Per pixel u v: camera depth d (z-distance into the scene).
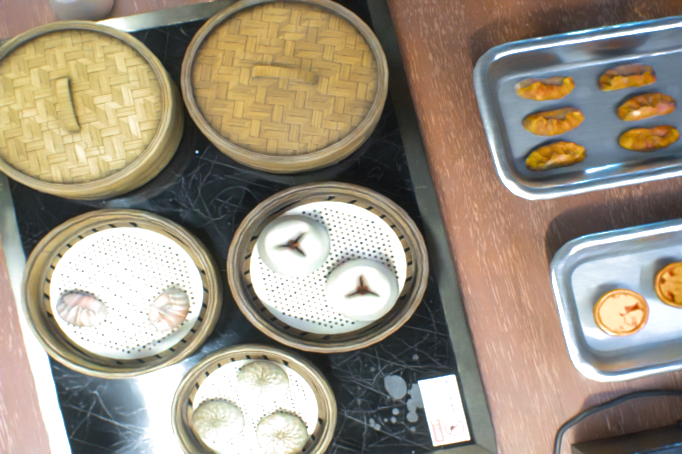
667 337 1.263
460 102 1.278
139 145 1.132
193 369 1.156
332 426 1.157
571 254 1.204
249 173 1.228
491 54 1.215
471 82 1.279
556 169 1.273
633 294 1.242
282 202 1.204
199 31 1.133
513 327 1.264
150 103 1.133
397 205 1.165
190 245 1.164
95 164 1.129
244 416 1.198
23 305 1.153
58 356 1.150
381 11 1.238
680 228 1.205
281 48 1.131
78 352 1.196
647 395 1.254
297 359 1.161
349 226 1.210
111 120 1.128
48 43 1.137
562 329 1.200
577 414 1.259
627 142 1.260
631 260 1.267
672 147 1.275
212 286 1.155
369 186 1.227
